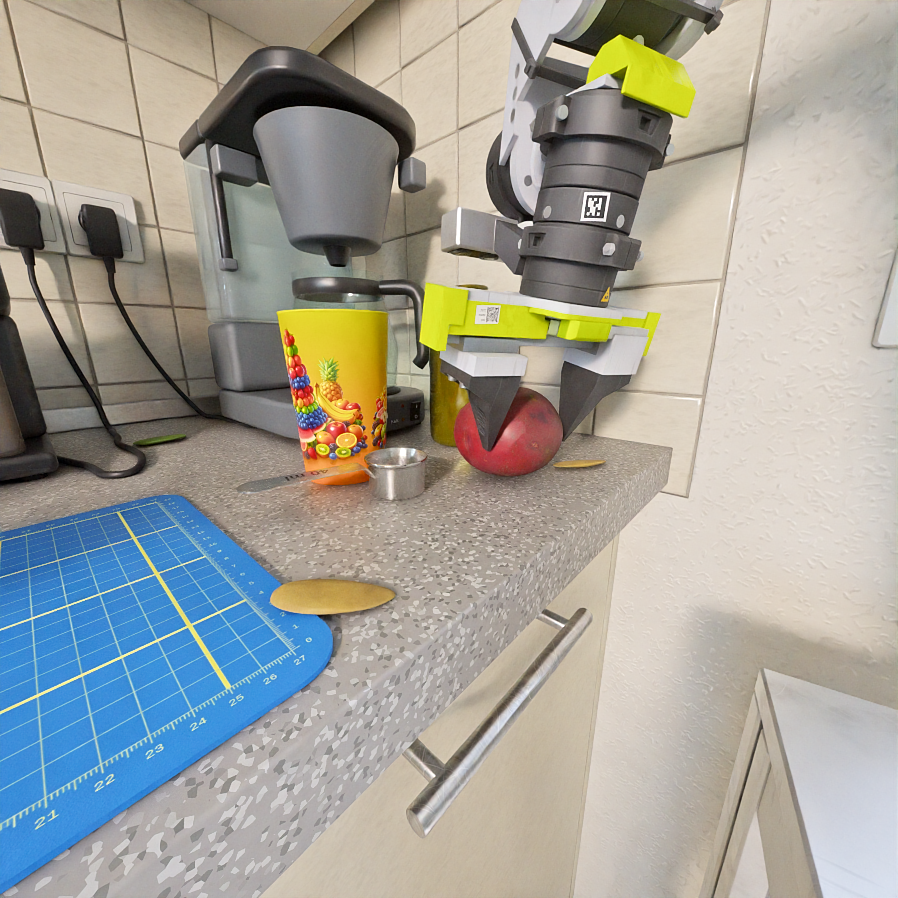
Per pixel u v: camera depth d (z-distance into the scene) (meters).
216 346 0.488
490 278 0.492
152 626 0.142
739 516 0.362
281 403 0.401
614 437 0.426
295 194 0.374
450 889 0.277
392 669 0.127
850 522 0.311
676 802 0.463
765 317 0.321
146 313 0.527
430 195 0.529
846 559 0.317
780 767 0.161
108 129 0.471
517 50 0.217
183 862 0.085
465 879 0.293
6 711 0.109
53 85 0.431
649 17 0.177
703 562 0.391
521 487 0.284
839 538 0.317
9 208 0.405
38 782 0.091
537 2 0.197
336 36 0.559
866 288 0.280
